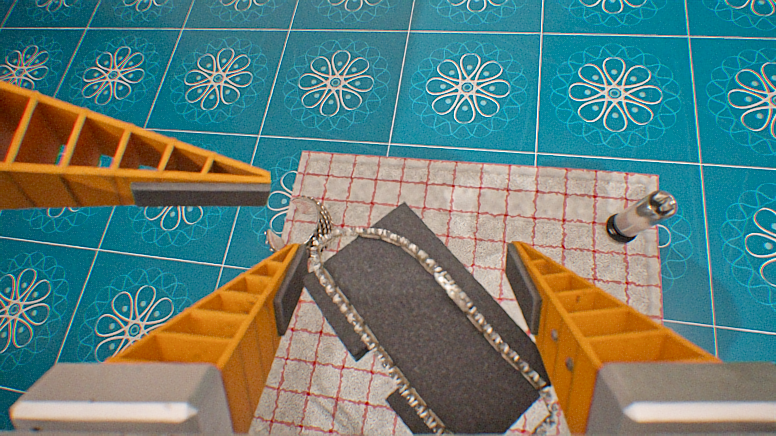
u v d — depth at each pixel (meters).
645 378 0.070
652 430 0.065
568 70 0.507
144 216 0.522
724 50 0.487
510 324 0.121
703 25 0.502
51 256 0.522
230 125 0.550
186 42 0.611
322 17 0.590
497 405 0.113
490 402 0.113
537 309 0.108
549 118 0.489
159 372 0.073
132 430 0.067
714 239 0.420
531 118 0.493
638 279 0.414
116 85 0.602
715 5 0.509
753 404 0.064
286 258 0.127
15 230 0.543
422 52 0.546
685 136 0.459
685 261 0.417
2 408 0.464
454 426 0.111
